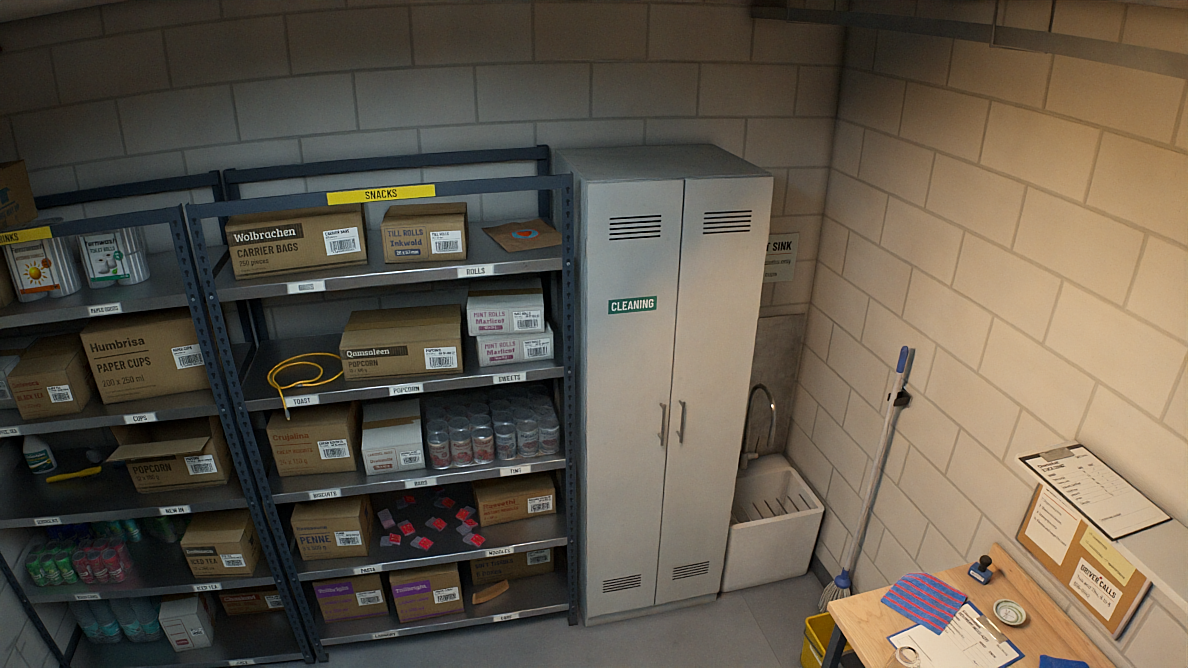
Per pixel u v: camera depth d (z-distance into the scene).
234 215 1.917
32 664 2.125
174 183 2.042
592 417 2.305
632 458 2.430
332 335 2.422
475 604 2.748
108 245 1.803
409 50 2.090
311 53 2.015
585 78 2.271
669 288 2.150
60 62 1.797
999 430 1.900
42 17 1.718
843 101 2.493
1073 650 1.613
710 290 2.190
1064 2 1.465
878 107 2.291
